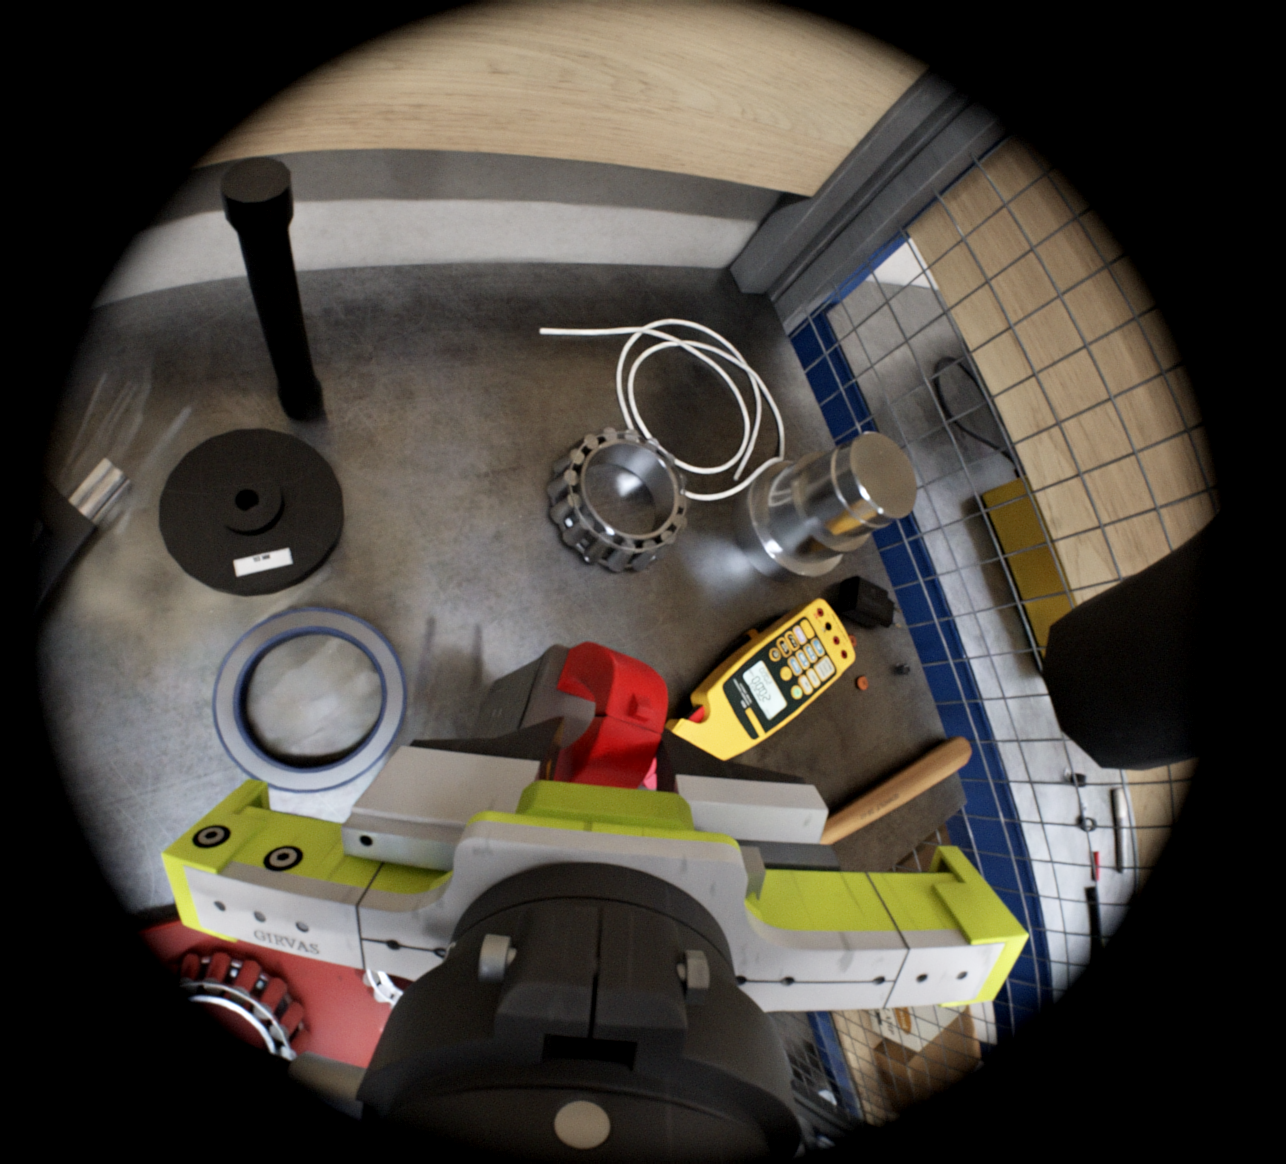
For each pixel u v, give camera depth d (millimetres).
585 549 439
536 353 481
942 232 520
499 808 115
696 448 528
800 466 474
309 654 351
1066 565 505
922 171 450
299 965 298
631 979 57
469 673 390
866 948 96
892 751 534
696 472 520
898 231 556
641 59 303
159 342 352
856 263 566
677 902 87
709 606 488
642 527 480
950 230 512
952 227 509
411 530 399
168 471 338
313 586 362
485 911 86
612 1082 53
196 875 95
